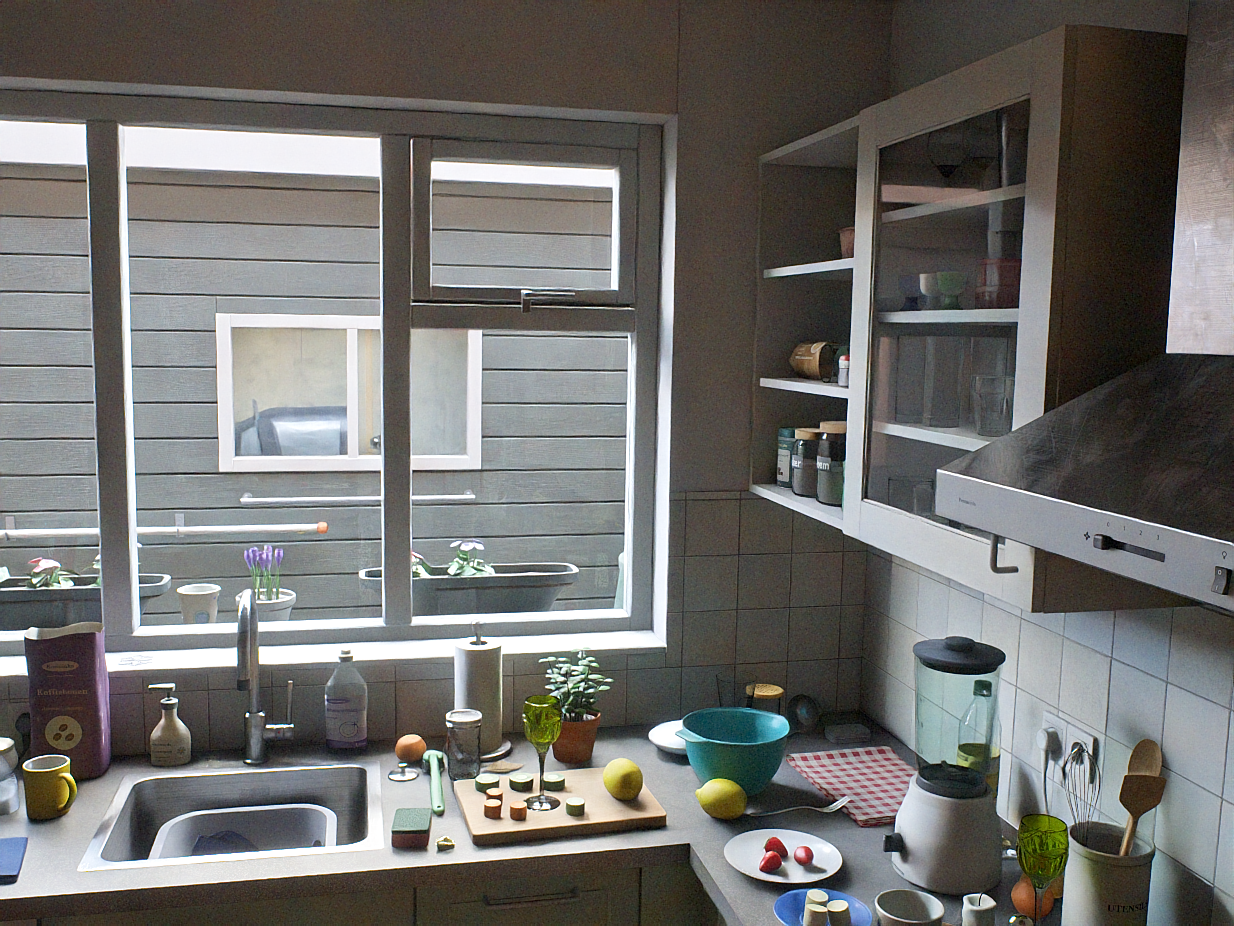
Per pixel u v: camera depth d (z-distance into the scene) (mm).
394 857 1931
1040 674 2010
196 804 2267
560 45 2399
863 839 2032
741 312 2559
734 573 2622
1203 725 1618
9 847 1903
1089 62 1407
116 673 2330
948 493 1390
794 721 2603
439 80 2352
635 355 2641
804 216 2535
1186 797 1652
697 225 2512
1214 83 1193
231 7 2246
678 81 2465
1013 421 1519
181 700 2377
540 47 2390
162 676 2363
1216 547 953
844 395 2117
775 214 2520
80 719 2209
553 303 2621
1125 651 1785
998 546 1565
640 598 2713
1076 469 1197
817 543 2660
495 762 2347
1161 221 1456
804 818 2117
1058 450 1255
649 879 2043
